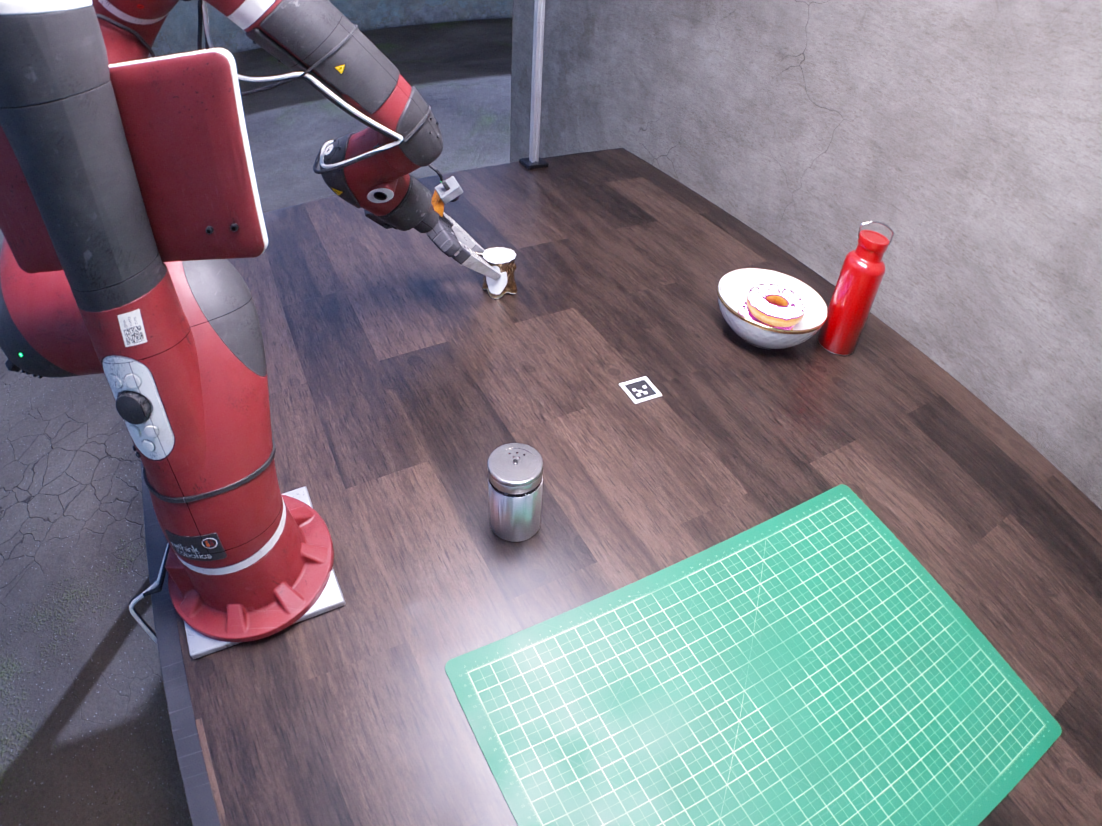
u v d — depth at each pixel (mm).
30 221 399
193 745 555
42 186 330
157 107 351
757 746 593
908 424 963
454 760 576
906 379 1050
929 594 727
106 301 400
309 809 525
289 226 1343
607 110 1928
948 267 1062
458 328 1077
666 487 844
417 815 533
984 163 914
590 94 1983
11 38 269
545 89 2237
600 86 1915
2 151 357
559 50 2055
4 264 481
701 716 617
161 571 668
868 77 1061
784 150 1341
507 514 732
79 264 374
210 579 607
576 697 629
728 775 571
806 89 1214
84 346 490
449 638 672
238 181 400
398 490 817
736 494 841
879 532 798
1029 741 577
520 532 756
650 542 779
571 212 1427
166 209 406
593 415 938
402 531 771
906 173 1074
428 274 1202
